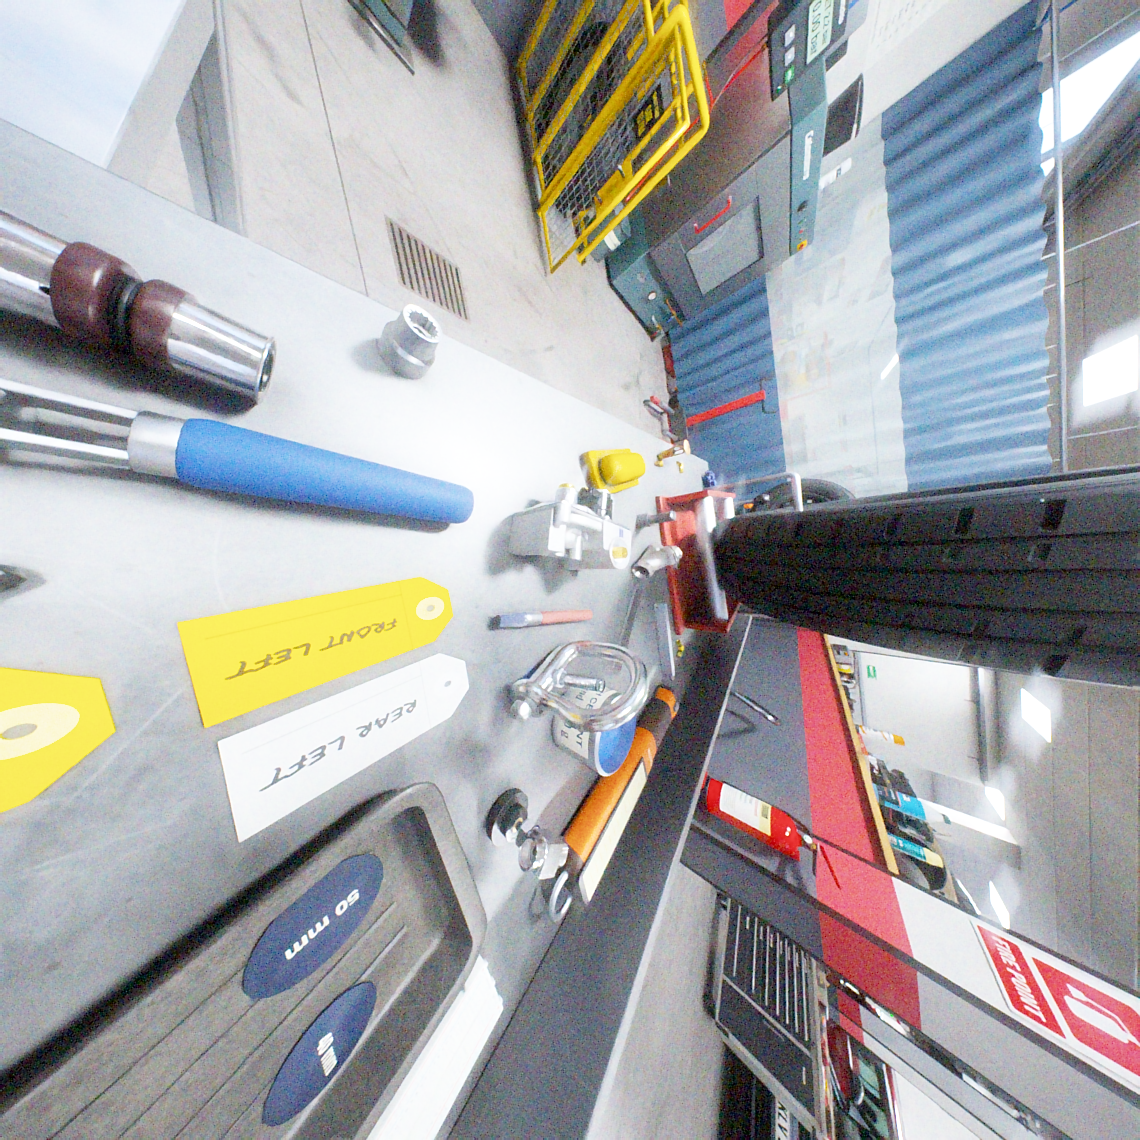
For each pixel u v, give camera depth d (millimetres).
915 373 2027
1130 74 1987
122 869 99
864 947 885
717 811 1208
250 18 721
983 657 234
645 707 424
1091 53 1789
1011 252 1693
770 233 1964
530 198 1559
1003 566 217
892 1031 3444
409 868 164
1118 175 2501
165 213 118
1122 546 185
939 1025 797
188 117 295
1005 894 5226
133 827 101
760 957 2611
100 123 172
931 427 2025
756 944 2684
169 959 102
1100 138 2273
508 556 245
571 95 1327
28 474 92
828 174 1831
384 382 179
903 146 1897
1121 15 1651
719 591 533
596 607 344
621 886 276
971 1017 749
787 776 1480
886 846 1109
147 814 103
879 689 5856
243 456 109
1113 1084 618
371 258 896
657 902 261
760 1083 2587
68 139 164
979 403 1871
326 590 148
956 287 1859
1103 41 1744
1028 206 1654
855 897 959
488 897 204
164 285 97
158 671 108
